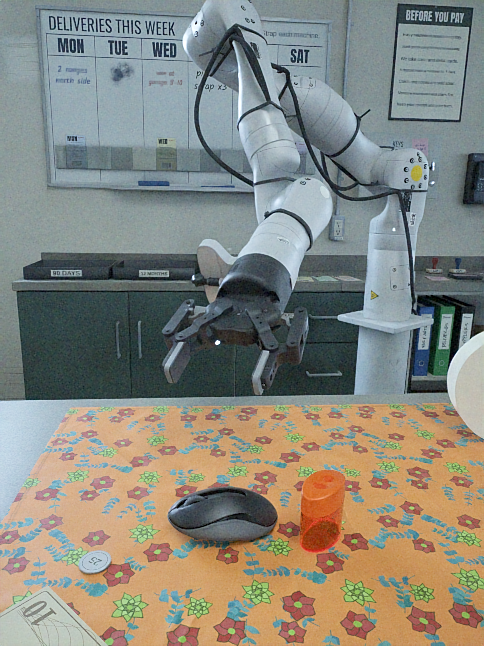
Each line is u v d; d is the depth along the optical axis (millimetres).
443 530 419
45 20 1869
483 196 2106
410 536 411
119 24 1894
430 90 2058
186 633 316
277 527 419
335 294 1881
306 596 347
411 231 942
